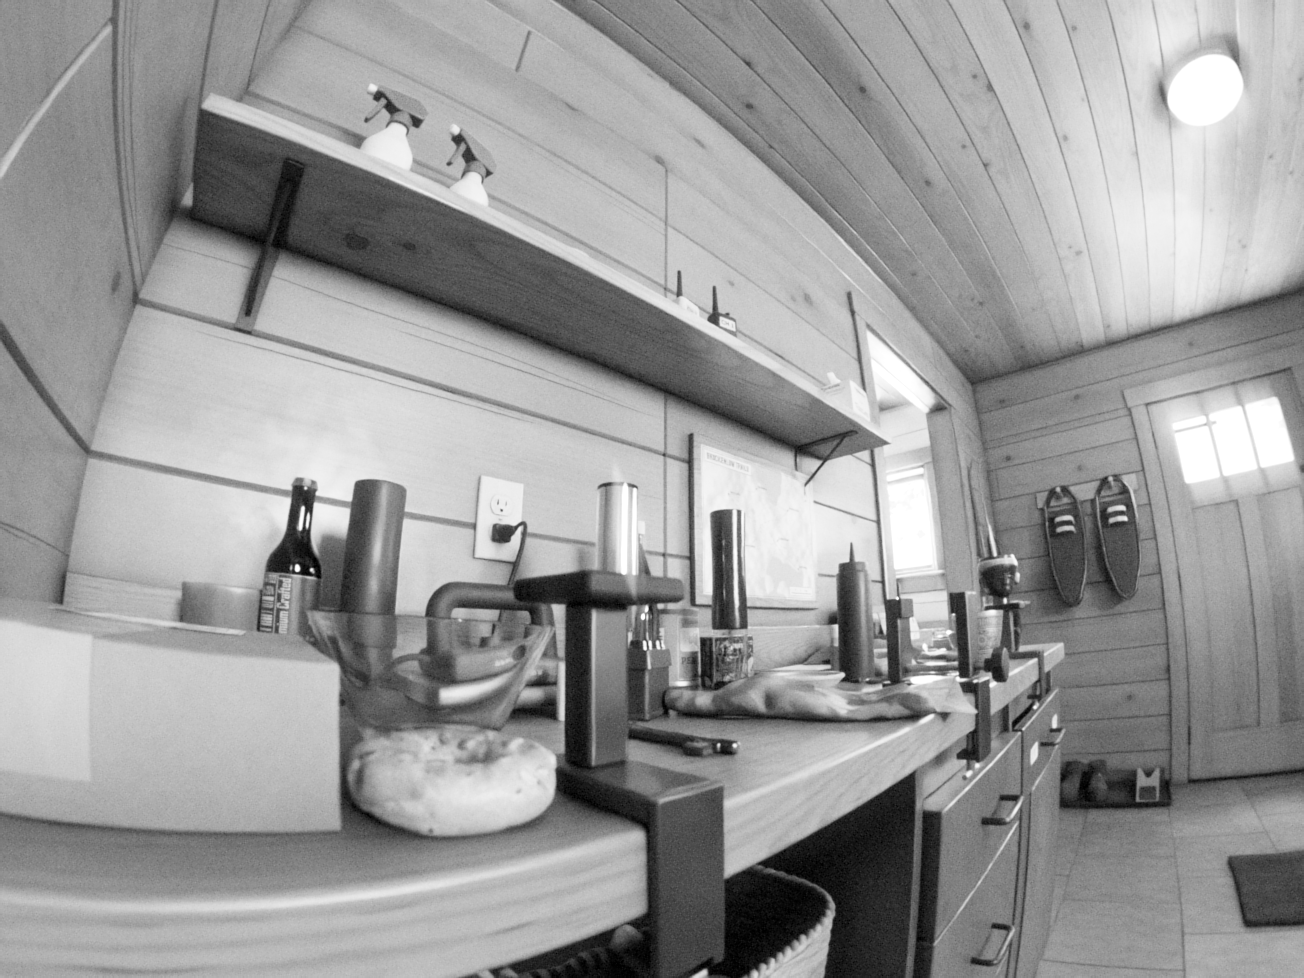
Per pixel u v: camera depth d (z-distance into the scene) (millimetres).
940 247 1954
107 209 264
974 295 2249
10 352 186
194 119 376
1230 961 632
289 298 563
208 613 360
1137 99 1086
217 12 285
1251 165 1138
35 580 263
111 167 242
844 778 288
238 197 458
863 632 754
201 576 451
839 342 1695
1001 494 2924
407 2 723
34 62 102
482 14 853
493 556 717
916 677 632
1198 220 1486
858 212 1808
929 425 2631
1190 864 1143
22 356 199
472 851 149
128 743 105
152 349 433
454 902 128
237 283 513
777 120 1429
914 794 441
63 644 97
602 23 1105
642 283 1053
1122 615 2298
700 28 1129
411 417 671
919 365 2262
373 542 450
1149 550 2248
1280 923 643
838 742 328
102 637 111
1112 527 2328
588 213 977
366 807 160
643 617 476
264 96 536
